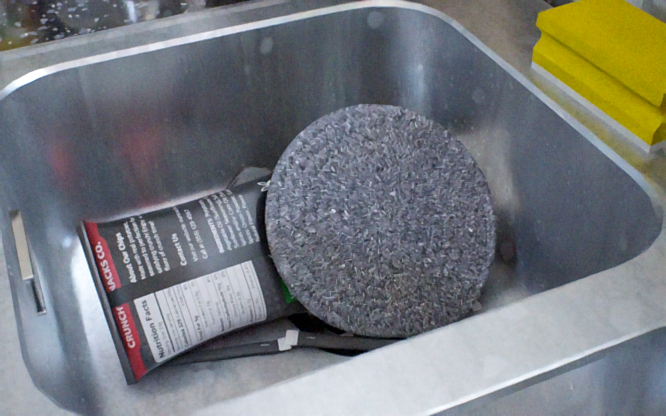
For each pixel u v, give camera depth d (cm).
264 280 59.6
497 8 67.1
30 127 61.7
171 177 70.4
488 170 65.2
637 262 43.3
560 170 56.4
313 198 60.3
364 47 70.8
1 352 39.4
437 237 61.6
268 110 70.6
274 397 37.0
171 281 57.1
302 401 36.8
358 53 70.9
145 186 69.9
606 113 53.4
